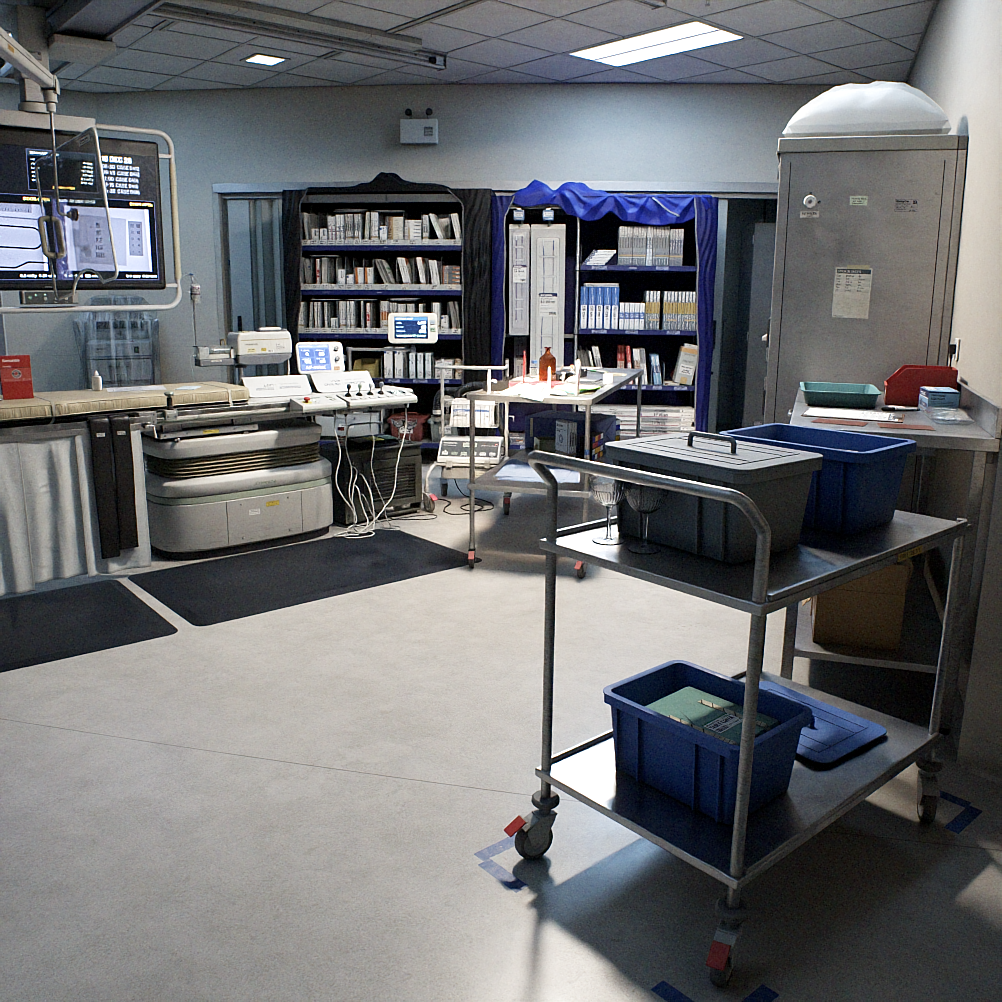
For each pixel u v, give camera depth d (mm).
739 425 8128
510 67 6629
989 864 2136
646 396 7506
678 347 7396
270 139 7385
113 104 7409
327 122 7323
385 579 4283
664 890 2057
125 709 2930
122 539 4207
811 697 2527
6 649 3373
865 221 3722
